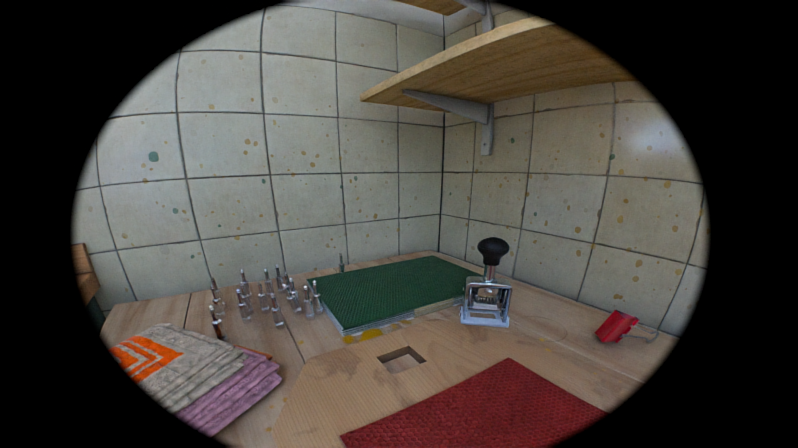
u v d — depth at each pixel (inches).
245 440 7.58
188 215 19.34
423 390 9.75
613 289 17.46
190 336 11.54
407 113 25.82
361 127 24.02
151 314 15.89
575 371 10.22
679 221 13.40
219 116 18.36
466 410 8.60
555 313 16.18
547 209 20.78
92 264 16.53
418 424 8.08
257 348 13.13
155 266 19.06
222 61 17.06
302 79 20.29
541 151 20.12
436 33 24.56
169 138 17.17
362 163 25.14
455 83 16.82
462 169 27.53
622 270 16.79
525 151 21.29
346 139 23.70
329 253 26.22
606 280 17.81
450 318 16.09
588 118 16.58
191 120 17.52
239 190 20.69
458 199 28.87
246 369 10.19
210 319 15.75
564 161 18.80
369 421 8.30
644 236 15.32
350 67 21.77
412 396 9.45
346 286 19.04
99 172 15.35
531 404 8.63
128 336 13.13
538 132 19.92
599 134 16.29
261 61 18.42
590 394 8.78
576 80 14.59
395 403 9.12
